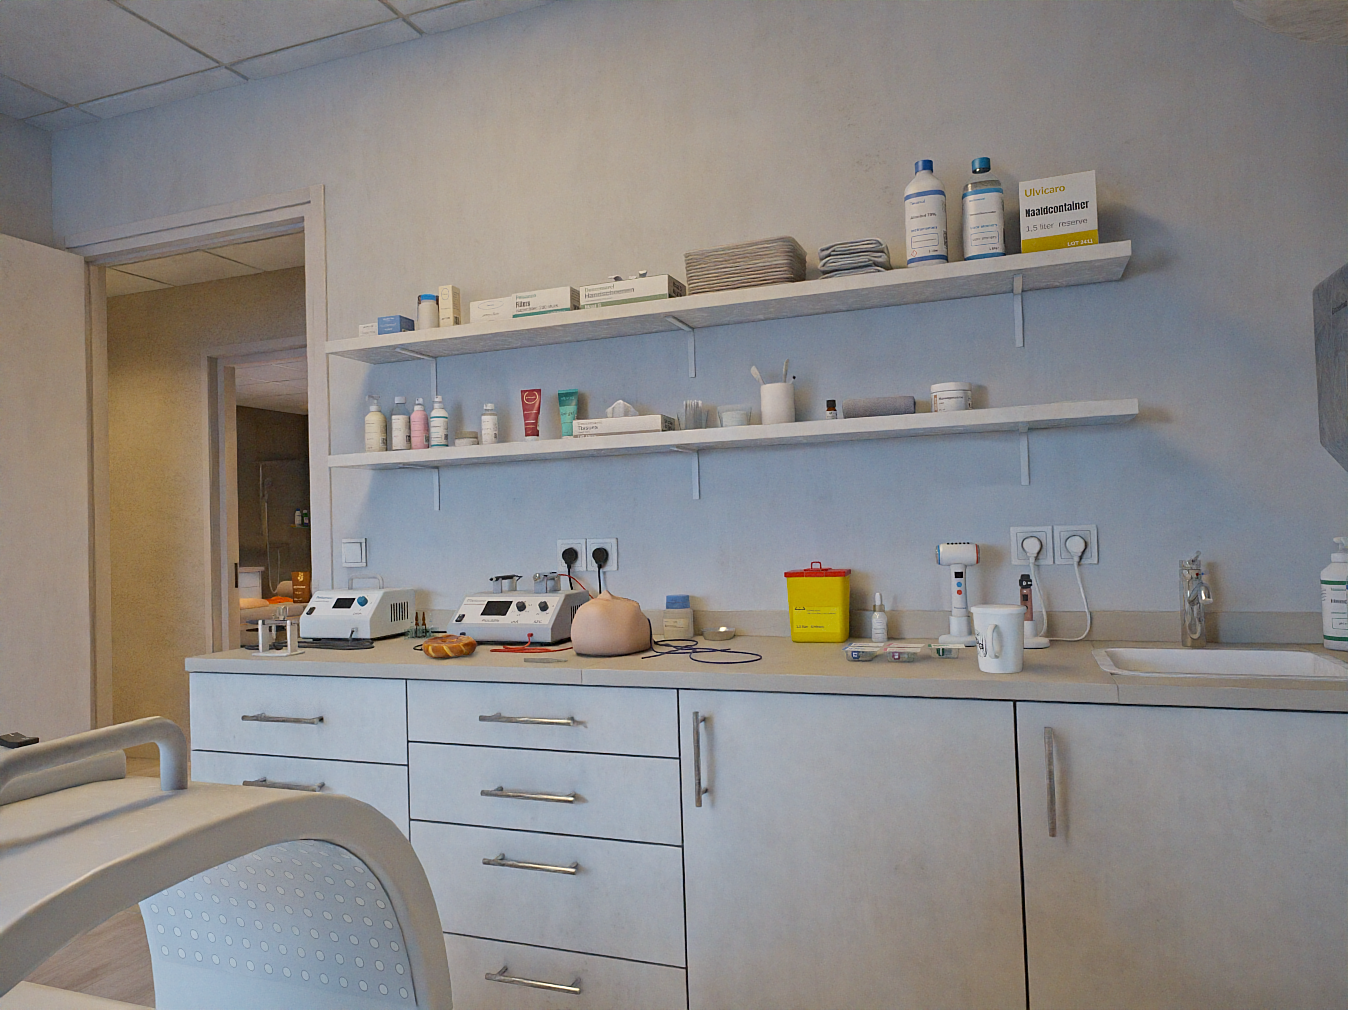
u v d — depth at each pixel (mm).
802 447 2136
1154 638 1849
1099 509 1911
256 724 2021
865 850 1549
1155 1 1889
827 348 2119
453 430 2477
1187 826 1380
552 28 2388
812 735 1584
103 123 2965
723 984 1633
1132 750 1408
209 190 2800
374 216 2580
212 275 4739
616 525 2301
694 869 1656
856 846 1554
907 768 1526
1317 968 1320
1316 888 1322
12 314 2752
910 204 1913
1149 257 1886
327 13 2406
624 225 2306
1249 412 1818
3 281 2731
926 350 2040
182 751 598
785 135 2162
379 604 2290
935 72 2043
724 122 2216
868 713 1550
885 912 1535
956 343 2018
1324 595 1680
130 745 566
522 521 2397
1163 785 1392
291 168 2688
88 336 3030
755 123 2189
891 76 2077
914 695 1514
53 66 2631
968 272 1820
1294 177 1798
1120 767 1413
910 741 1525
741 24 2205
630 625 1885
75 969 2506
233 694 2046
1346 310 1455
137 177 2908
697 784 1610
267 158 2721
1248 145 1826
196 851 508
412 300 2530
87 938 2700
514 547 2404
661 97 2276
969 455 2004
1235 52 1837
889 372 2068
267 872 715
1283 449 1797
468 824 1839
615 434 2160
